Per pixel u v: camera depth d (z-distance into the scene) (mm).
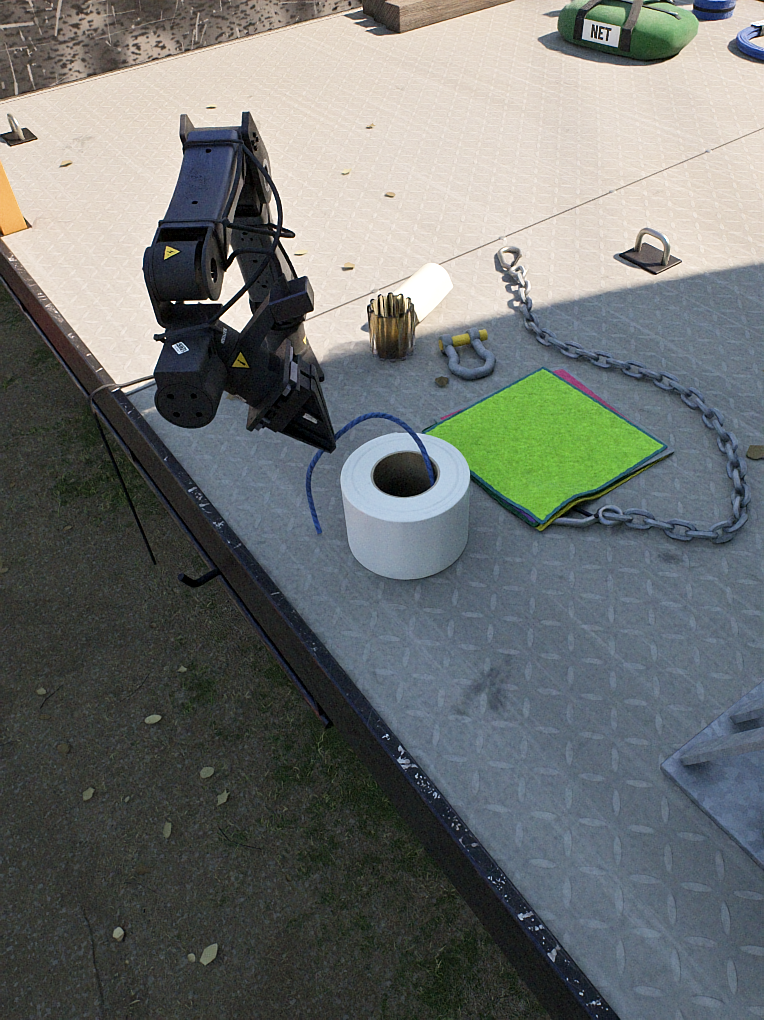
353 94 2111
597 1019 637
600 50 2239
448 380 1240
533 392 1192
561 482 1053
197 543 1303
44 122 2083
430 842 821
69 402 2855
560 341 1256
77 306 1445
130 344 1352
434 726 834
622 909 703
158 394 765
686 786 767
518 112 1970
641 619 914
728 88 2009
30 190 1798
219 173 837
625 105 1967
